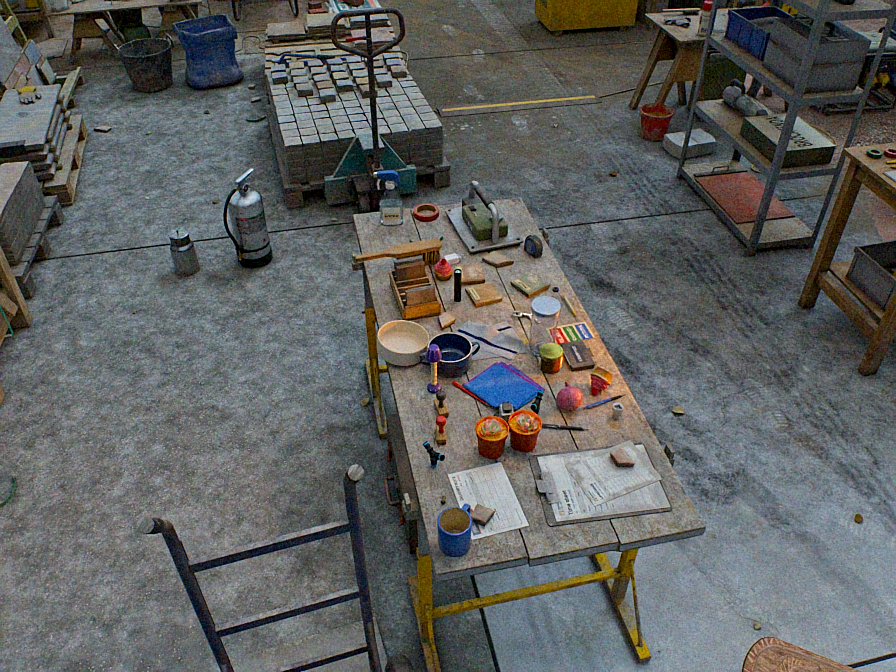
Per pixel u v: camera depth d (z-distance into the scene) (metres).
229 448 3.085
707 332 3.634
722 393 3.320
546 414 2.166
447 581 2.625
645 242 4.221
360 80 4.853
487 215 2.830
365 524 2.805
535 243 2.717
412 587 2.574
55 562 2.676
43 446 3.090
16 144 4.273
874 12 3.329
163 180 4.763
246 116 5.470
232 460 3.037
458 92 5.781
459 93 5.767
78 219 4.418
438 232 2.884
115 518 2.822
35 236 4.022
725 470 2.993
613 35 6.741
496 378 2.264
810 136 3.902
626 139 5.181
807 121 5.401
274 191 4.651
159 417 3.215
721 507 2.858
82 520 2.814
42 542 2.739
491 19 7.063
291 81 4.989
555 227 4.347
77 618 2.513
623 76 6.025
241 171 4.846
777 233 4.145
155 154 5.031
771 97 5.720
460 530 1.858
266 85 5.897
